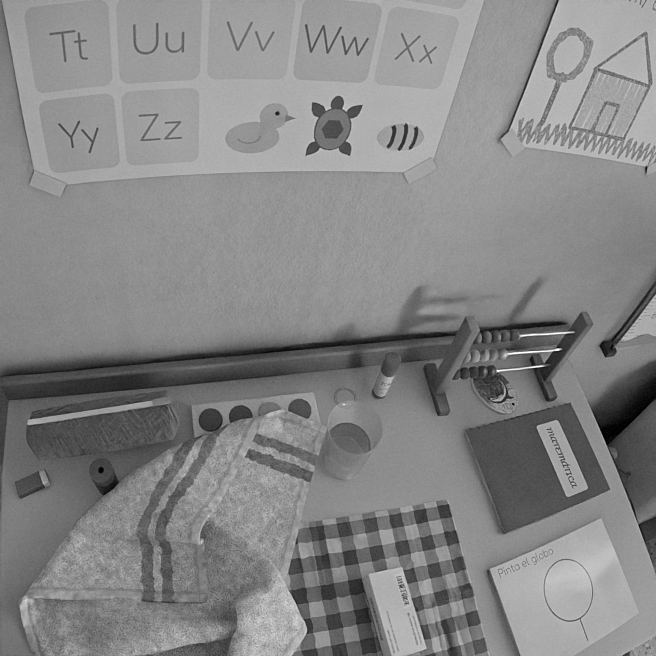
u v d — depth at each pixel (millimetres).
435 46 419
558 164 562
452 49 424
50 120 386
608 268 754
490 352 708
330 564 592
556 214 630
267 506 618
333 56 410
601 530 658
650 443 1142
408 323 744
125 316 600
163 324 627
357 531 620
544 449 723
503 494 671
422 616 569
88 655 462
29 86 356
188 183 481
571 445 734
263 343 703
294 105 440
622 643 568
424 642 528
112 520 547
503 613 581
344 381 745
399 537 624
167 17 349
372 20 390
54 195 447
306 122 457
